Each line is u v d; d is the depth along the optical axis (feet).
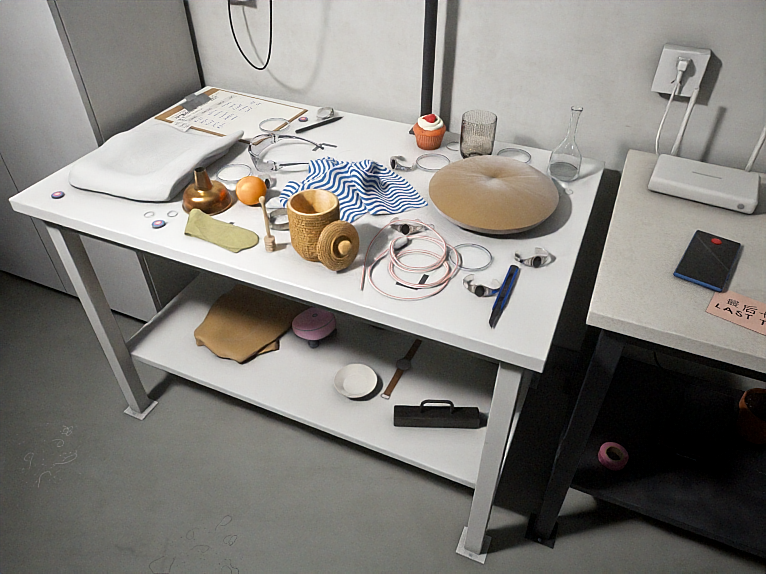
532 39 4.085
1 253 6.335
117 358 4.879
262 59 5.093
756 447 4.368
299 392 4.676
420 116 4.556
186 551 4.410
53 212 3.724
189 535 4.506
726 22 3.568
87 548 4.426
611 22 3.821
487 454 3.563
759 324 2.799
